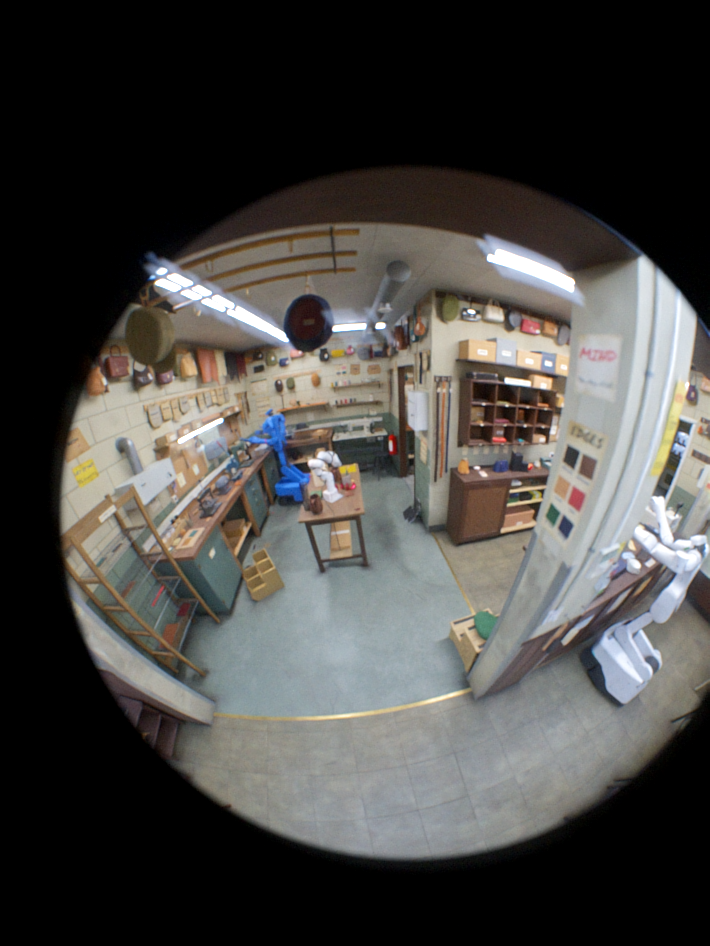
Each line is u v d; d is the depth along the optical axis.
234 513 2.917
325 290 1.552
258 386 3.859
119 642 0.604
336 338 3.774
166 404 1.623
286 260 0.512
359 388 4.460
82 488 0.725
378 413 4.841
